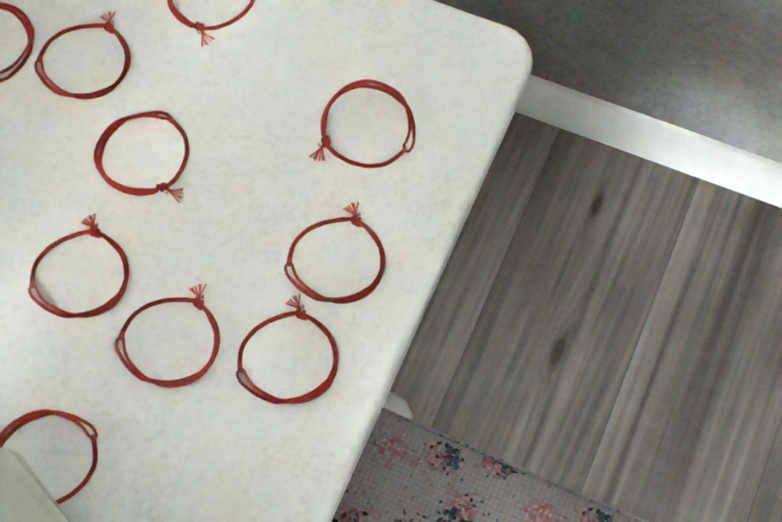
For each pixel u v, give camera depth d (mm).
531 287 1897
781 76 1740
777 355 1862
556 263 1912
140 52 1139
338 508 1298
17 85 1126
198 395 1023
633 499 1782
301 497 994
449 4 1879
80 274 1061
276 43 1144
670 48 1778
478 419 1822
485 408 1828
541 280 1901
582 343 1866
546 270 1907
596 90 1914
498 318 1878
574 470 1796
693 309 1887
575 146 1984
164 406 1020
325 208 1085
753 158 1896
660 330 1874
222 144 1106
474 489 1306
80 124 1112
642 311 1885
